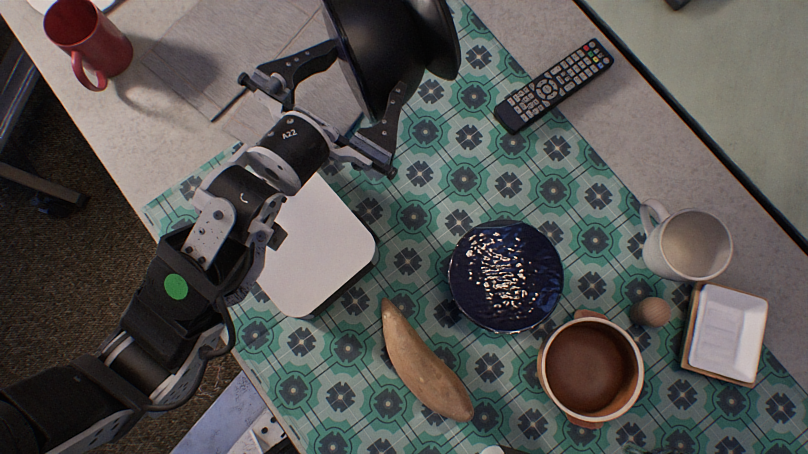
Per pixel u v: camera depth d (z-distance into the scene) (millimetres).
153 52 882
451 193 835
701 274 741
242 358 792
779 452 758
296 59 550
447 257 816
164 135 860
